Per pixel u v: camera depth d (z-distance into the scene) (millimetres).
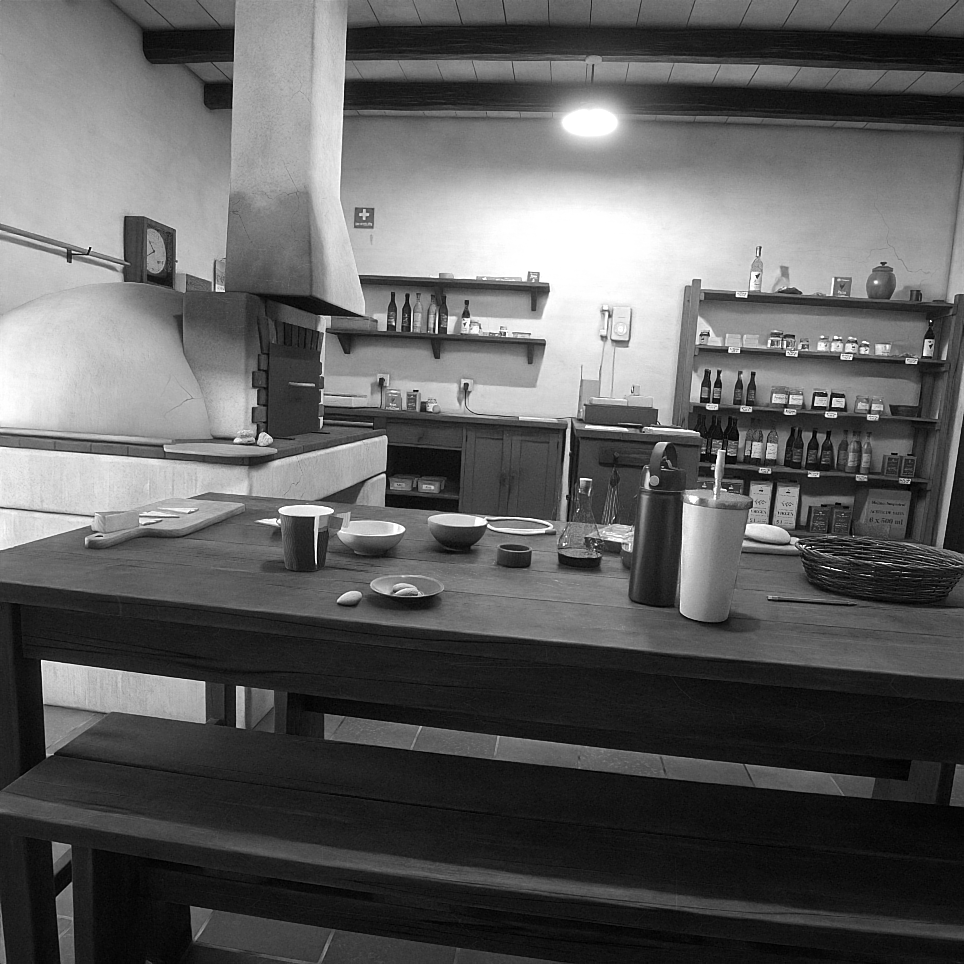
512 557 1177
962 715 857
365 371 4697
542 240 4437
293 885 1025
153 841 872
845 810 1023
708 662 823
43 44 2790
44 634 1005
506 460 4167
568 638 854
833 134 4136
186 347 2229
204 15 3272
